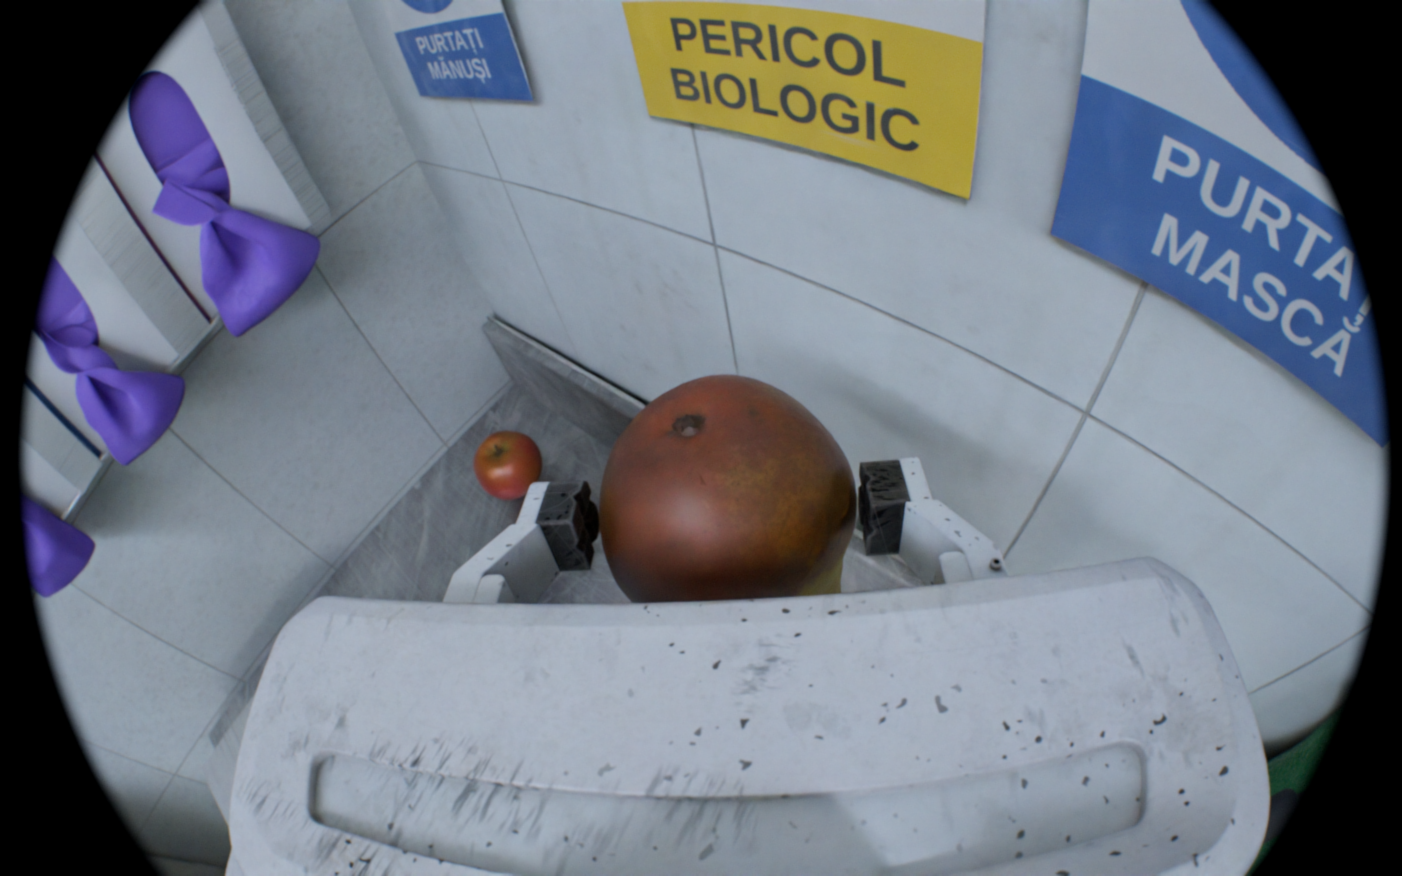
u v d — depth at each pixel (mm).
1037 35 122
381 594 570
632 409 518
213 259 282
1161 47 92
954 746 79
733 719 89
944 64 145
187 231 266
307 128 361
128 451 279
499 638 106
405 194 474
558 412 653
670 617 106
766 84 195
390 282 511
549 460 629
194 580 444
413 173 469
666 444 140
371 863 71
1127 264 151
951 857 68
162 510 391
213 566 460
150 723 420
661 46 207
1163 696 75
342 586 582
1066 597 95
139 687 402
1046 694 82
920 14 135
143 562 384
